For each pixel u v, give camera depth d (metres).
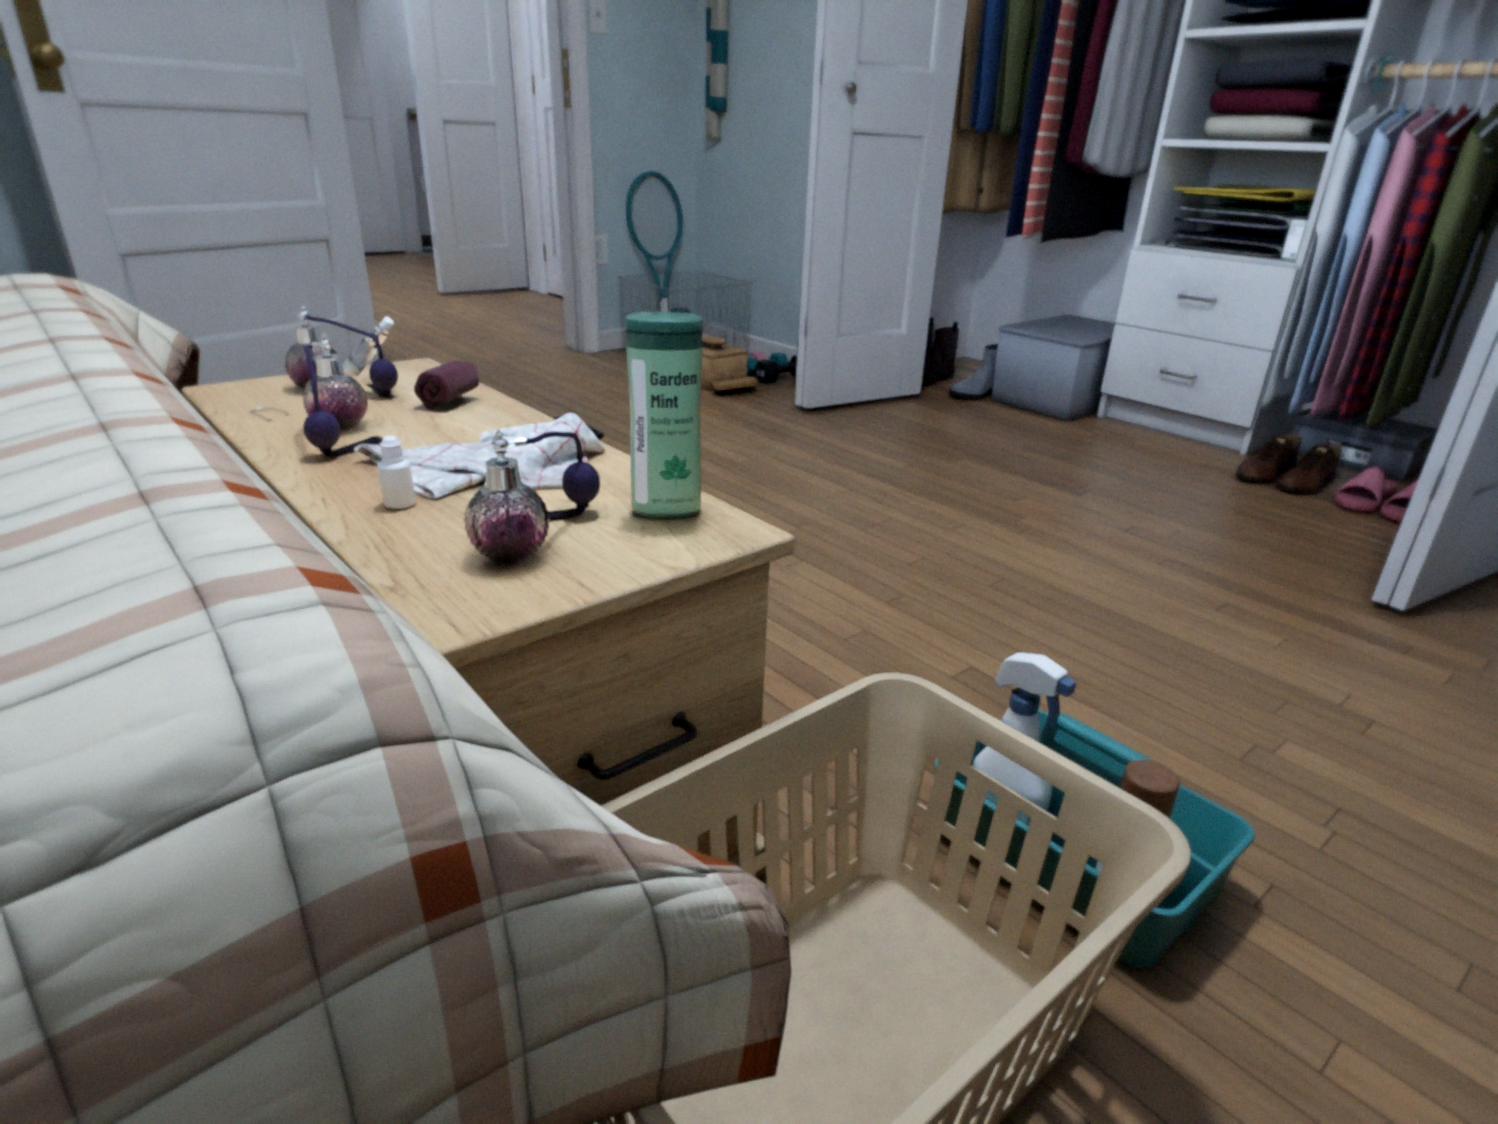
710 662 0.907
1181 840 0.794
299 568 0.471
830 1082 0.856
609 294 3.617
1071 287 3.369
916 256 2.919
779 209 3.362
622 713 0.851
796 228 3.321
